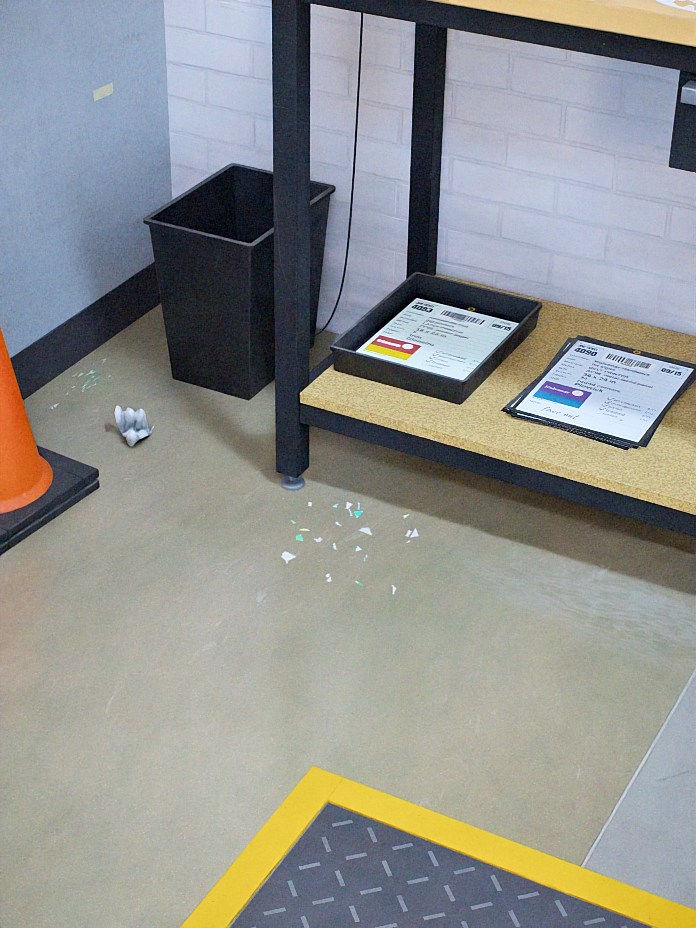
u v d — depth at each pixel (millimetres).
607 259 3134
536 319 3090
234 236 3427
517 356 3017
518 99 3069
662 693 2557
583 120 3028
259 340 3221
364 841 2281
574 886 2219
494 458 2769
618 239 3105
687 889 2223
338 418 2884
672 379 2932
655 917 2176
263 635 2659
